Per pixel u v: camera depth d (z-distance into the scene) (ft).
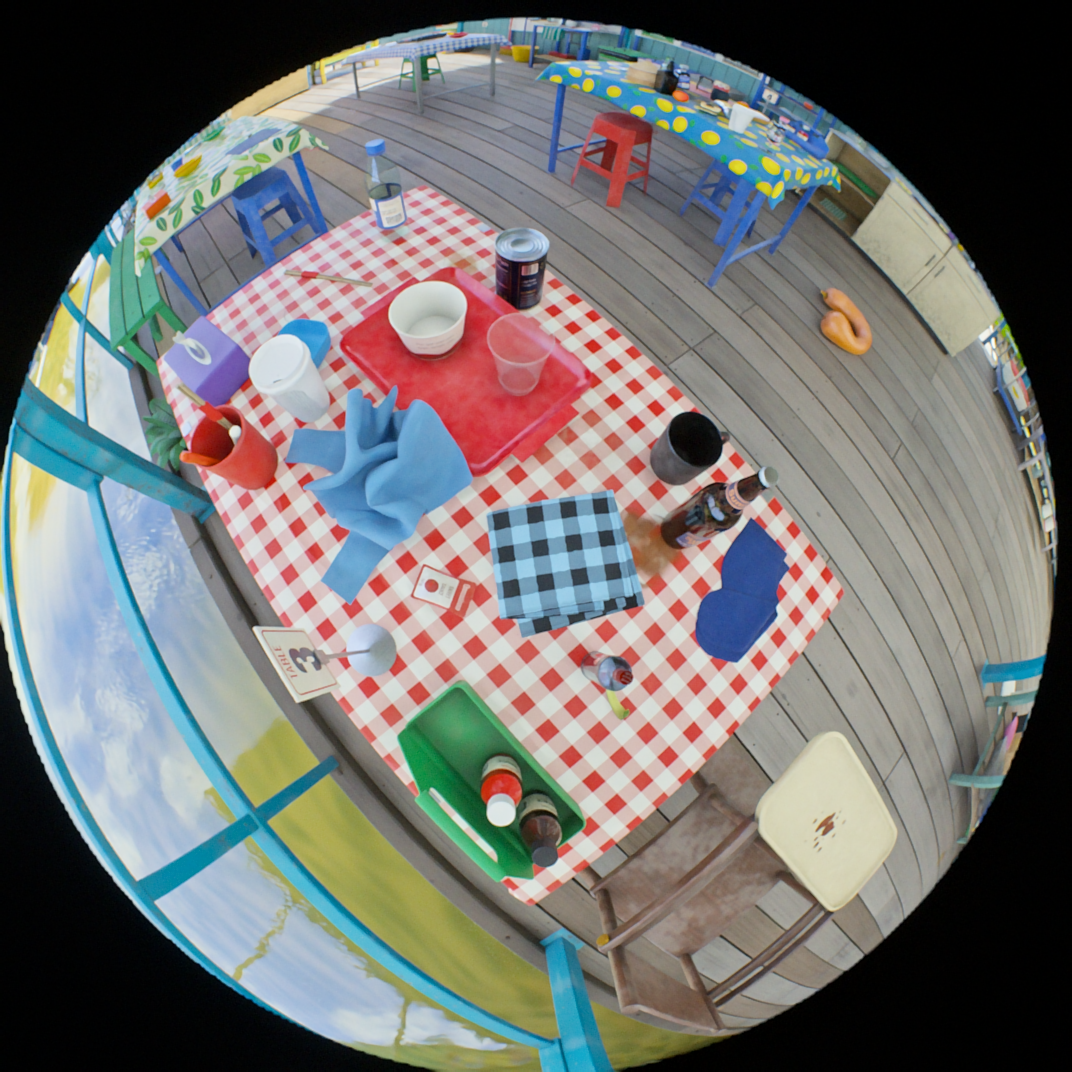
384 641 1.744
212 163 2.602
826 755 1.736
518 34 6.560
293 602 1.773
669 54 5.056
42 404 1.489
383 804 3.642
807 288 5.530
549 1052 1.645
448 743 1.684
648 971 1.447
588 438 2.006
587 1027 1.956
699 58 4.540
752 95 5.029
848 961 3.107
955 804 3.872
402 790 3.799
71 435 1.982
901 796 3.945
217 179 2.583
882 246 5.293
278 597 1.772
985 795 2.897
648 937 1.981
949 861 3.477
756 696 1.805
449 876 3.493
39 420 1.509
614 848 3.787
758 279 5.453
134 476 2.944
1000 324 4.714
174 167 2.494
